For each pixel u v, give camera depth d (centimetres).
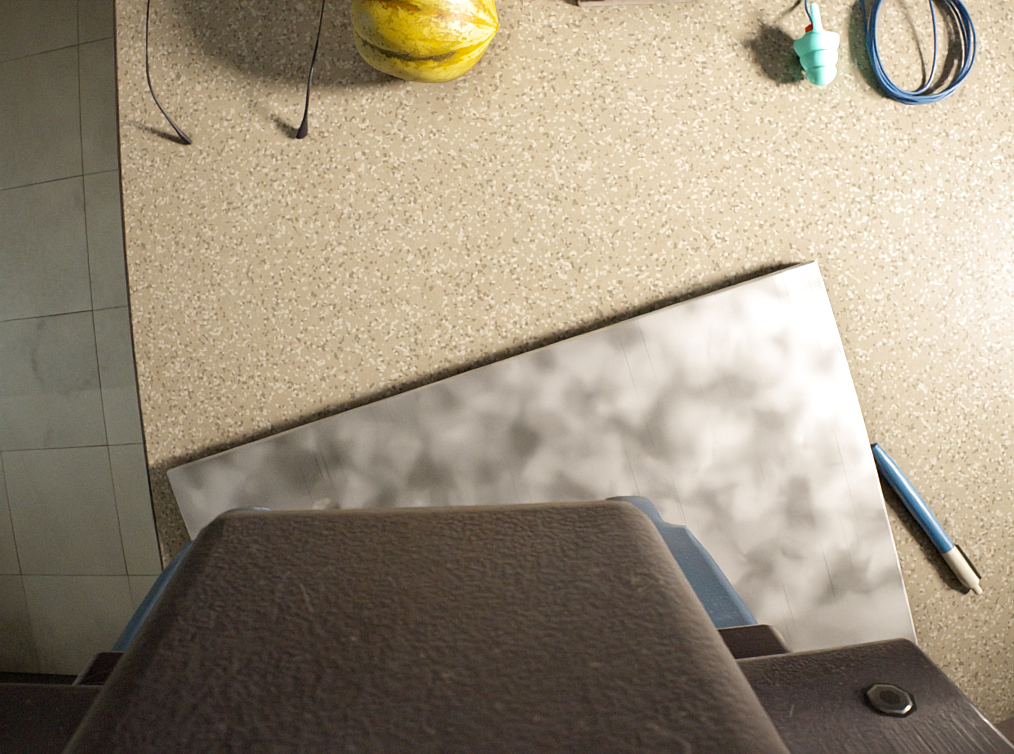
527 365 47.6
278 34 48.8
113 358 149.2
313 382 50.4
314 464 48.9
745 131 47.4
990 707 49.1
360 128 49.0
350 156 49.1
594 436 47.6
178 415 51.2
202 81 49.4
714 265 48.2
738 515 47.4
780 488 47.1
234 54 49.1
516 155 48.5
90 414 150.5
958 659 49.0
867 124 46.8
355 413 48.5
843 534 47.1
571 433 47.7
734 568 47.7
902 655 6.4
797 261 47.8
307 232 49.7
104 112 145.6
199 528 49.8
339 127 49.0
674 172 47.9
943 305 47.3
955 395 47.7
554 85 48.0
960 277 47.1
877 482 46.7
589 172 48.2
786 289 46.2
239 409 50.9
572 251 48.7
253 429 50.9
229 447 51.1
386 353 49.9
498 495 48.3
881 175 47.0
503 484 48.2
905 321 47.6
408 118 48.7
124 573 152.6
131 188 50.3
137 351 51.1
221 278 50.3
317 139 49.2
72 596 154.0
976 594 47.8
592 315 48.9
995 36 45.7
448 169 48.8
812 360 46.4
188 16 49.1
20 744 5.1
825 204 47.4
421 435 48.3
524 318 49.2
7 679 152.6
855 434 46.5
